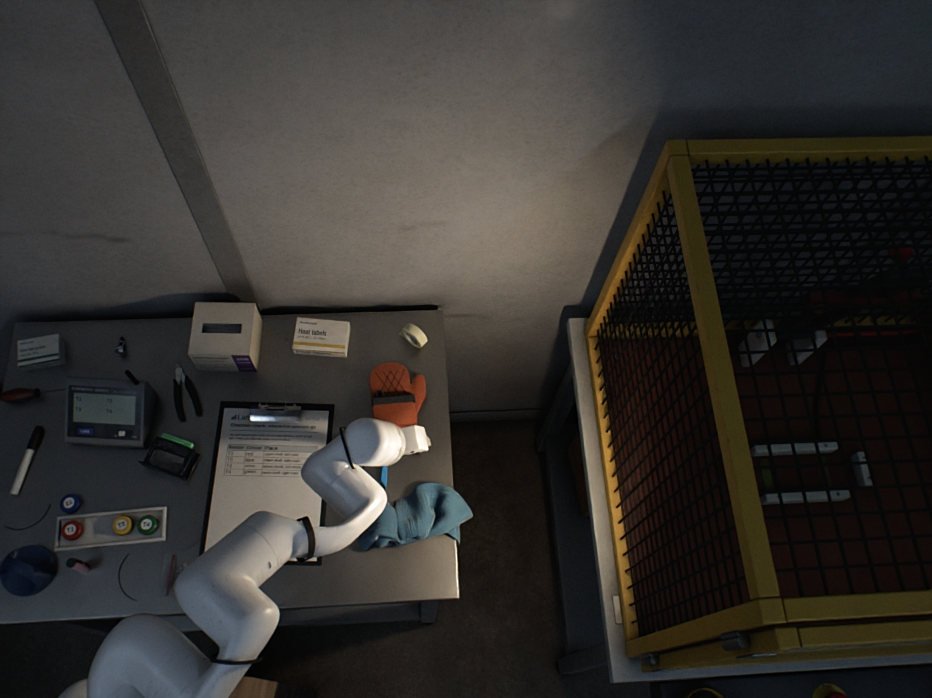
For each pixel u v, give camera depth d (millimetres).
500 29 1056
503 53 1095
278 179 1322
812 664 1486
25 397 1594
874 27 1092
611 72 1141
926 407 1695
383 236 1499
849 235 1122
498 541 2342
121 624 1070
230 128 1201
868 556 941
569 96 1181
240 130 1206
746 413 1668
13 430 1587
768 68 1152
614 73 1143
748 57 1130
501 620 2254
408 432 1375
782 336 1607
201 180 1307
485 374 2156
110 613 1460
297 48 1065
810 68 1158
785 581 1533
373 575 1510
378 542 1493
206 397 1635
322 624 2074
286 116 1184
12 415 1599
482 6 1019
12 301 1640
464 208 1431
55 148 1219
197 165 1272
